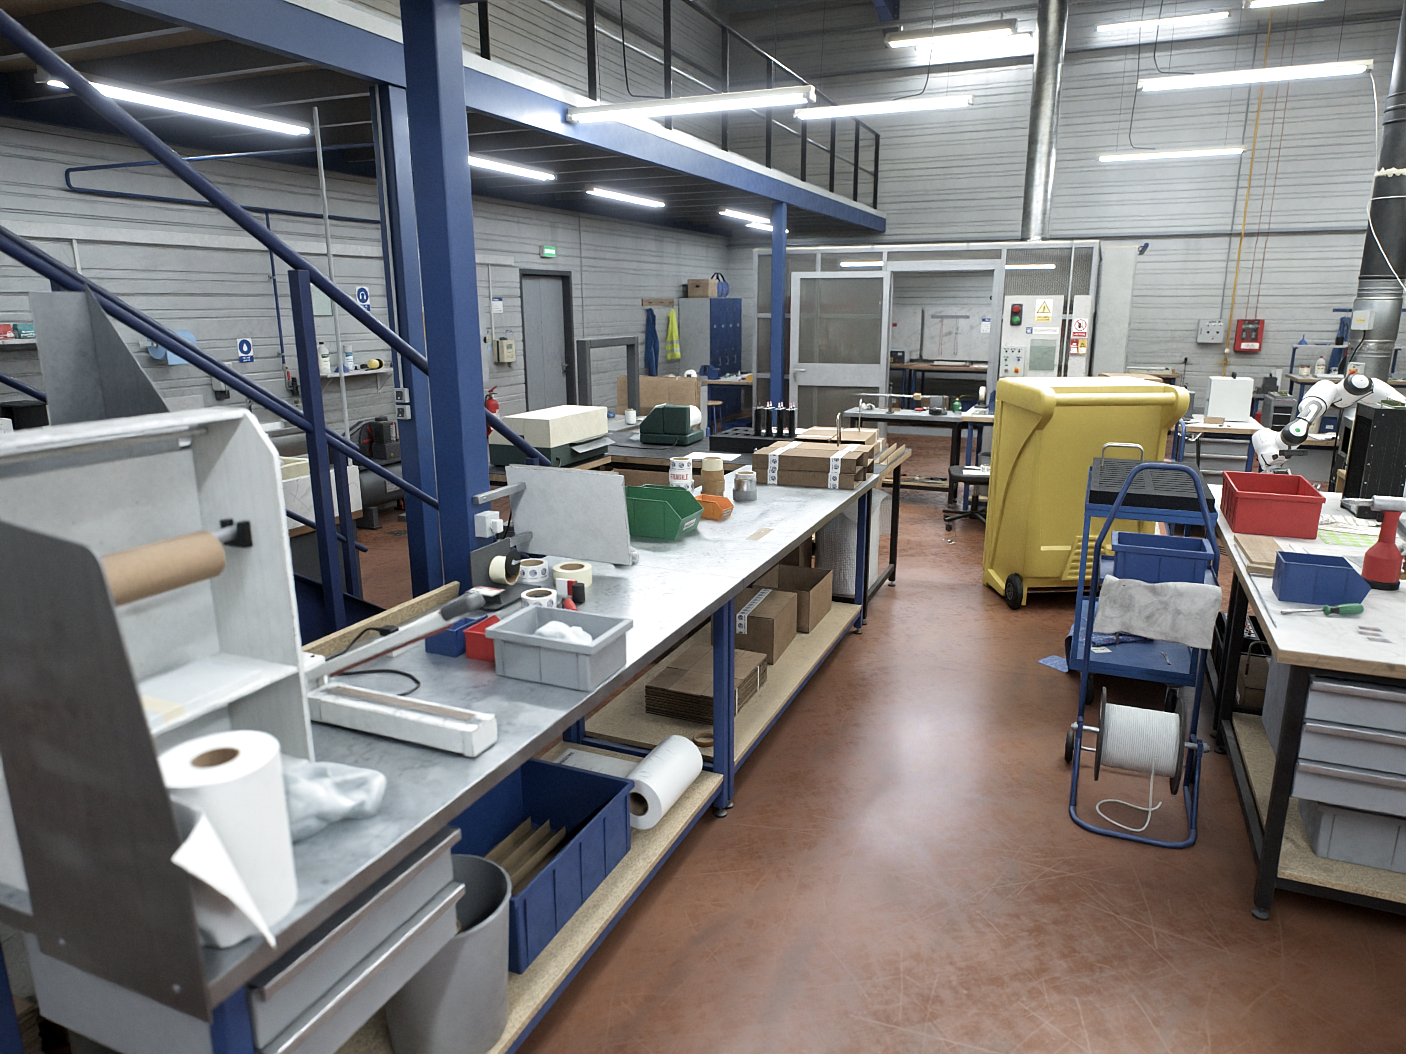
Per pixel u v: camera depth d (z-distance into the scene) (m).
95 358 1.975
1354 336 6.657
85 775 1.212
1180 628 2.915
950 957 2.499
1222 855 2.955
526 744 1.880
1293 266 11.610
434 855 1.662
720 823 3.141
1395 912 2.510
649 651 2.382
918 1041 2.216
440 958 1.838
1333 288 11.501
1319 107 11.155
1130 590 2.968
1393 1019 2.282
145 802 1.172
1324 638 2.502
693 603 2.741
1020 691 4.194
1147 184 12.044
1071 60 12.071
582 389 7.102
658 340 12.188
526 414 5.017
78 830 1.248
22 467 1.660
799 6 13.251
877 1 12.007
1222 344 12.105
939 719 3.916
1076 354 8.731
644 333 12.104
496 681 2.183
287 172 6.701
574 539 3.068
